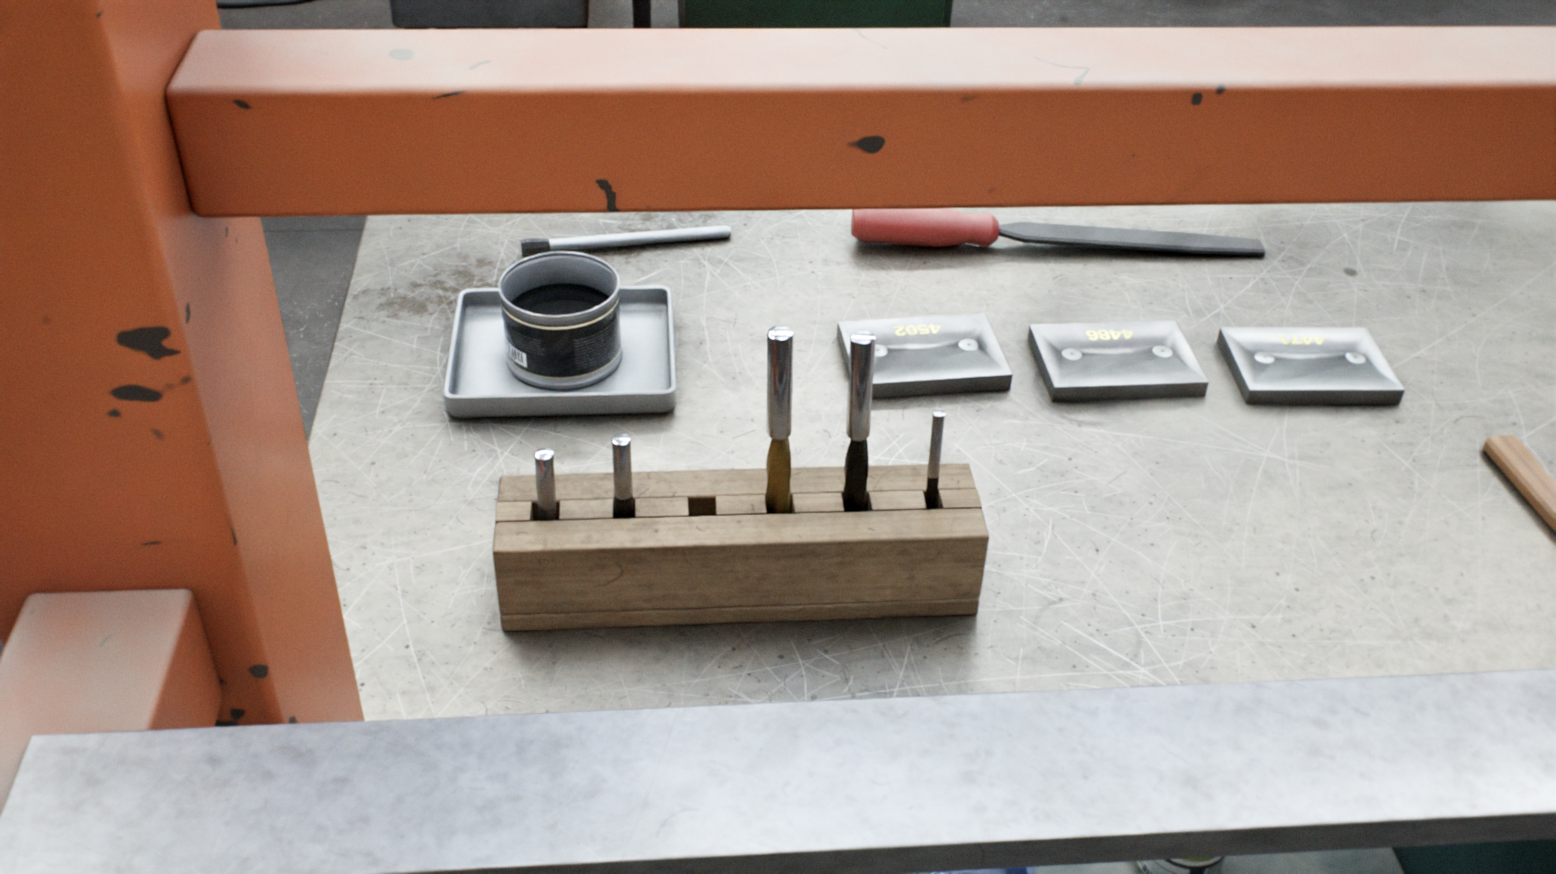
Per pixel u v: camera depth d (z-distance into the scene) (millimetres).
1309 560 849
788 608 791
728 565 768
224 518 453
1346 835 399
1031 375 979
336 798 391
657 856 380
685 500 785
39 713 425
